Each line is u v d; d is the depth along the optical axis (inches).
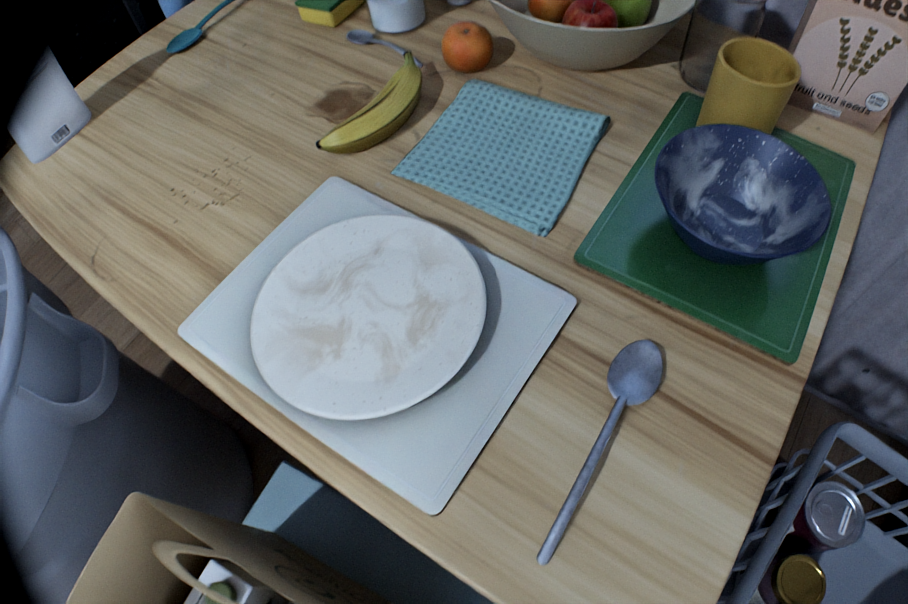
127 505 14.92
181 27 25.62
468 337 15.56
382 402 14.53
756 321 16.71
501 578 13.15
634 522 13.88
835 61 19.98
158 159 20.39
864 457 20.27
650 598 12.96
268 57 23.82
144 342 48.79
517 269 17.54
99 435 24.71
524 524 13.81
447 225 18.70
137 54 24.52
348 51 23.94
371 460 14.32
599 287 17.53
